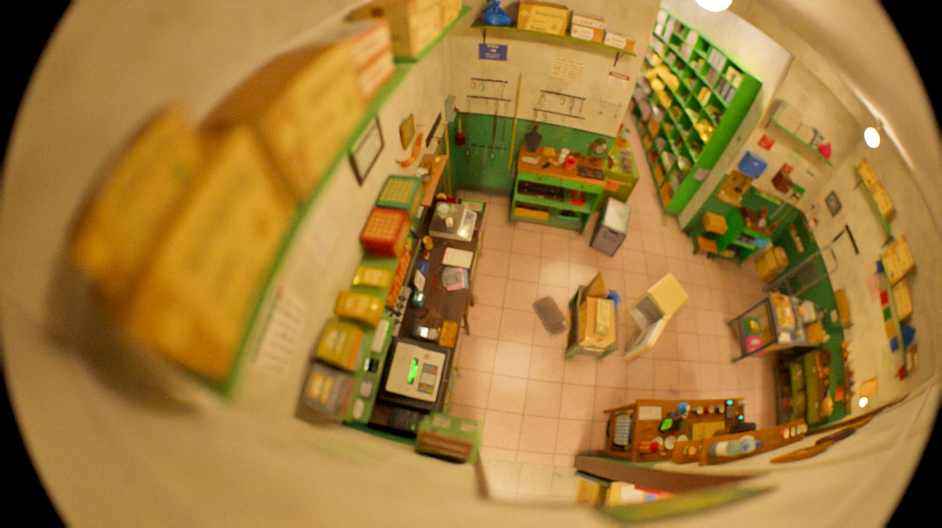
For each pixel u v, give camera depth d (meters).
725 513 0.298
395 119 1.527
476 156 3.198
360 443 0.978
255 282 0.443
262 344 0.778
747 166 2.257
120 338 0.278
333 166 0.604
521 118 2.760
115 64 0.135
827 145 1.450
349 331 1.090
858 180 1.264
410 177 1.581
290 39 0.586
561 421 2.450
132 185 0.188
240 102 0.404
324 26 0.698
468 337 2.859
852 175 1.363
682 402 1.812
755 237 2.669
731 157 2.434
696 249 3.302
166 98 0.303
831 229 1.865
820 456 0.377
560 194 3.266
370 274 1.383
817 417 1.450
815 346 1.964
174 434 0.239
